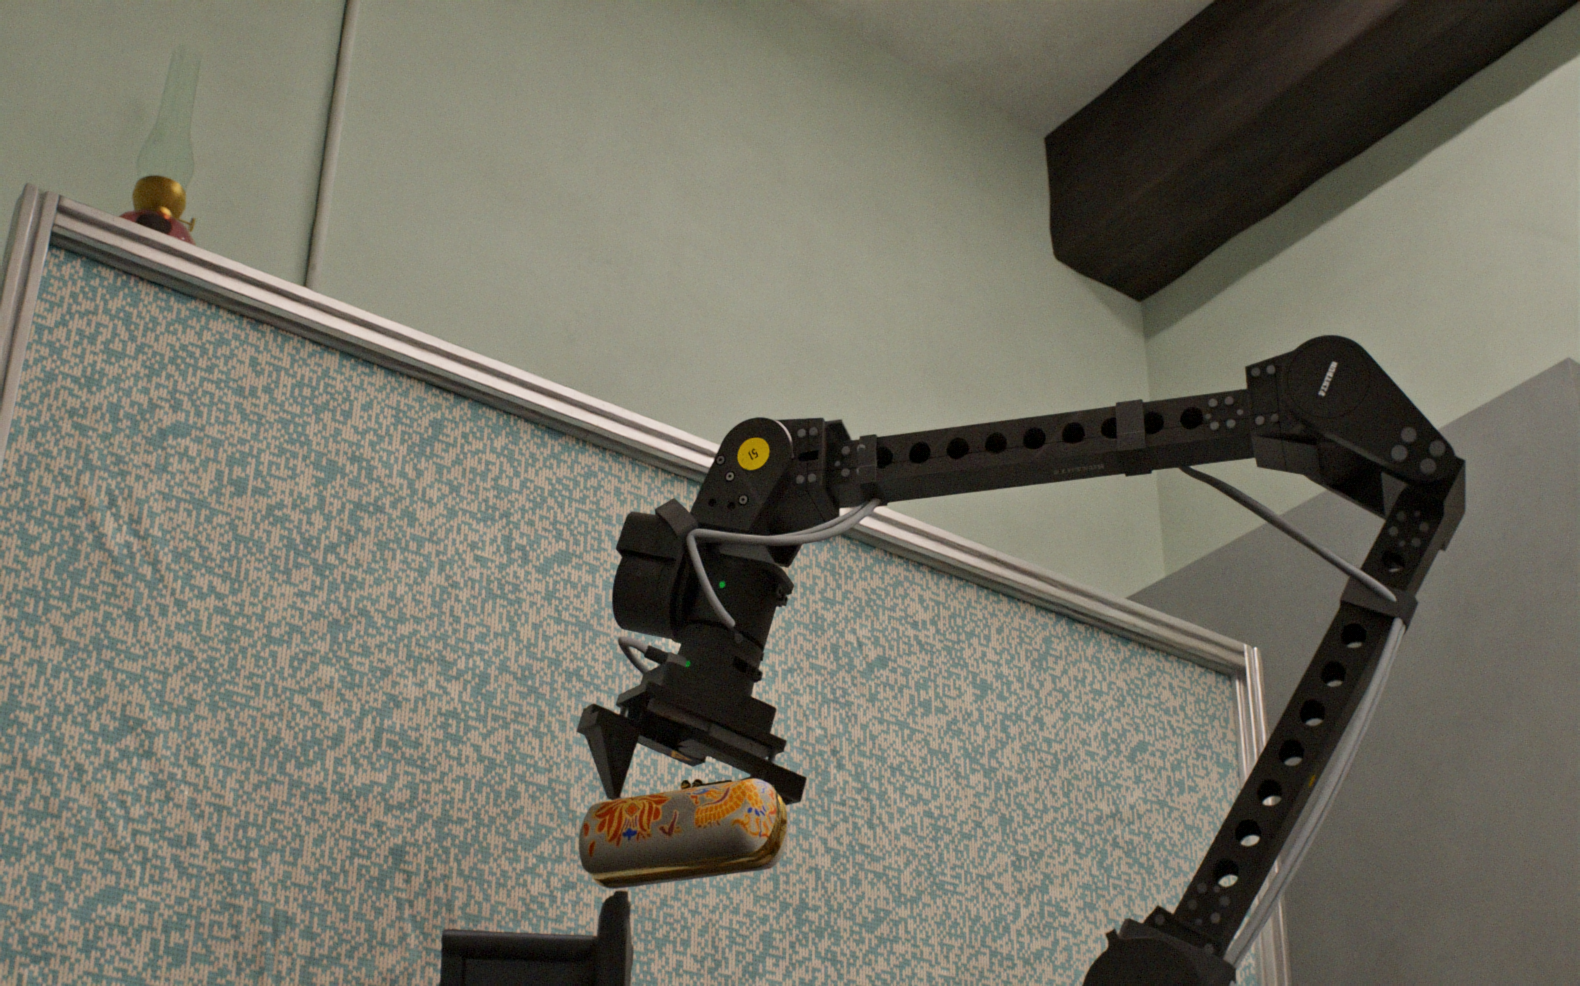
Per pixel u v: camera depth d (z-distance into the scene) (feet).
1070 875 6.972
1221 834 3.876
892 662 6.838
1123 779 7.317
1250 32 11.522
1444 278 10.827
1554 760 8.552
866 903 6.381
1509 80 10.782
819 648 6.663
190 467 5.509
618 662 6.150
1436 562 9.426
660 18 11.236
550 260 10.083
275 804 5.292
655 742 4.406
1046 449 4.373
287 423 5.752
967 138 12.531
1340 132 11.458
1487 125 10.839
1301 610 10.091
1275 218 12.123
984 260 12.181
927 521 11.035
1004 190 12.563
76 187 8.577
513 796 5.748
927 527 7.043
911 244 11.821
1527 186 10.484
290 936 5.177
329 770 5.426
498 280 9.832
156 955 4.938
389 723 5.593
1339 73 11.017
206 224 8.921
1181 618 10.825
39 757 4.943
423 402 6.070
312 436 5.787
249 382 5.725
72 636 5.117
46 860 4.856
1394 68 10.985
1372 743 9.460
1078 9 11.983
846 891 6.350
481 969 3.893
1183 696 7.693
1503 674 8.914
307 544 5.646
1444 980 8.722
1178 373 12.507
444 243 9.712
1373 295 11.254
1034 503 11.632
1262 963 7.355
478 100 10.185
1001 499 11.470
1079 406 12.217
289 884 5.230
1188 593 10.831
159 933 4.964
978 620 7.166
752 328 10.768
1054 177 12.831
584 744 5.963
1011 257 12.353
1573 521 8.807
